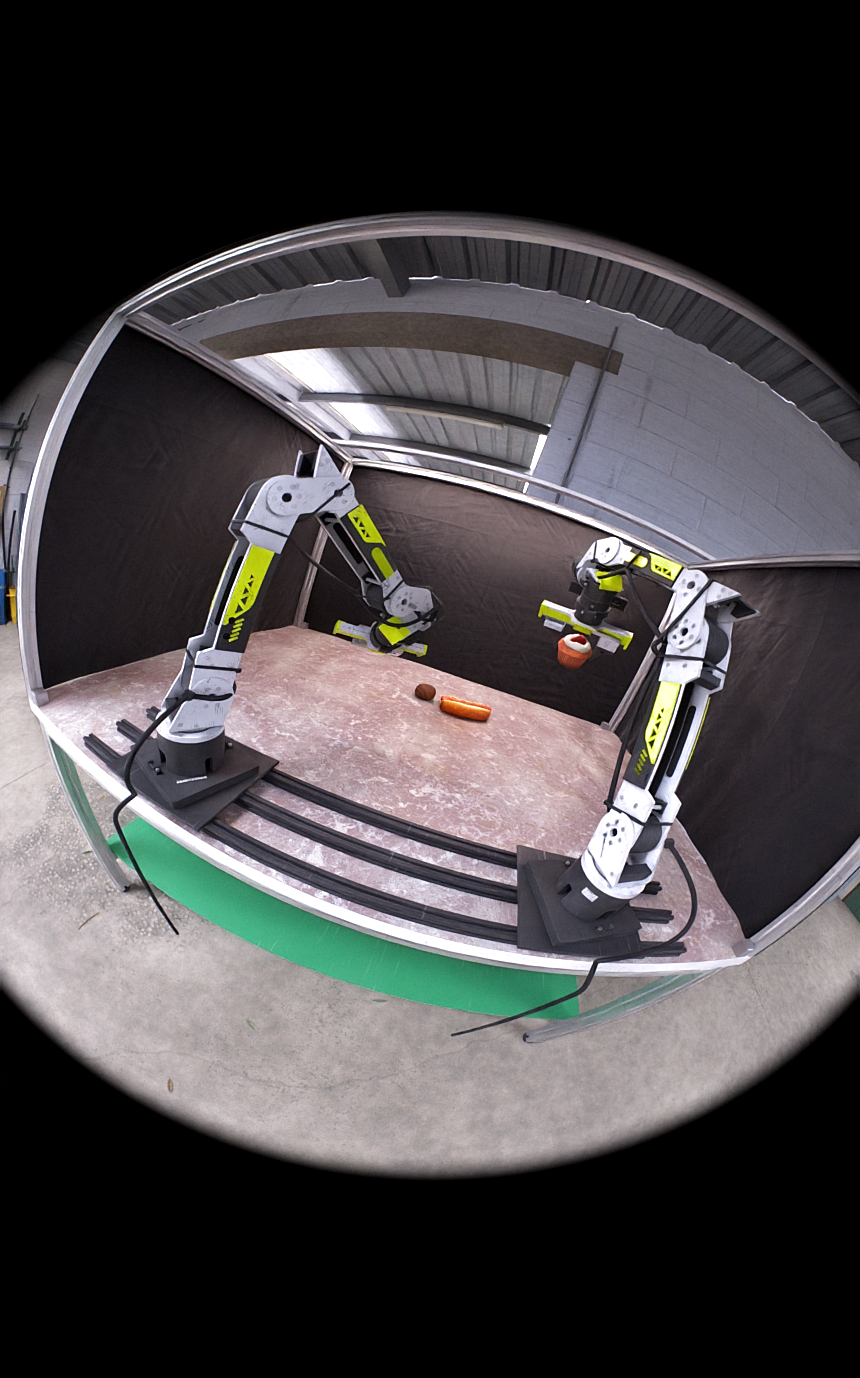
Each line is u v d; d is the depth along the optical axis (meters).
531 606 1.170
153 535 0.517
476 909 0.346
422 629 0.591
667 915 0.348
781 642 0.511
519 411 2.257
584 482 1.055
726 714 0.653
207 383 0.369
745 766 0.533
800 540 0.880
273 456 0.717
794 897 0.265
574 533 1.047
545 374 1.508
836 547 0.810
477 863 0.426
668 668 0.321
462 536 1.124
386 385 2.221
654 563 0.358
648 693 1.087
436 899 0.348
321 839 0.379
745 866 0.407
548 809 0.606
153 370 0.241
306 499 0.299
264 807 0.381
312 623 1.337
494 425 2.436
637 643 1.142
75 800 0.455
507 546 1.108
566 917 0.314
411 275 0.624
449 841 0.431
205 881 0.648
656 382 0.772
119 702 0.466
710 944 0.303
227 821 0.355
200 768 0.356
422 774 0.606
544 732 1.009
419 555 1.172
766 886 0.338
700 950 0.293
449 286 0.671
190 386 0.341
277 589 1.104
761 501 0.879
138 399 0.268
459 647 1.271
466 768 0.673
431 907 0.316
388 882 0.355
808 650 0.425
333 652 1.138
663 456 0.932
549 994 0.579
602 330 0.690
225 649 0.329
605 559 0.468
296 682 0.814
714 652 0.287
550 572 1.114
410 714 0.844
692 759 0.725
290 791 0.446
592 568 0.527
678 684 0.298
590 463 1.018
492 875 0.409
